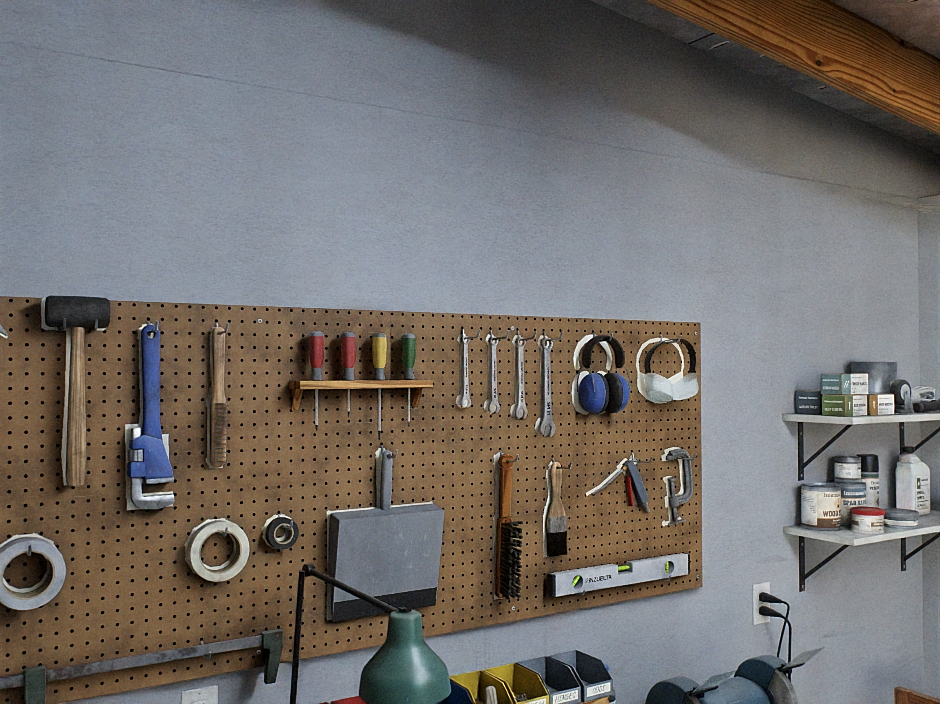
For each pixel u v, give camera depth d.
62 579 1.528
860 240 2.853
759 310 2.595
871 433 2.863
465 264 2.068
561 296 2.214
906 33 2.276
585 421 2.213
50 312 1.524
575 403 2.197
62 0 1.625
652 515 2.324
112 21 1.669
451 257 2.049
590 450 2.219
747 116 2.585
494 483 2.067
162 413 1.678
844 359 2.798
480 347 2.054
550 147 2.205
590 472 2.218
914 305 3.001
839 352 2.785
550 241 2.199
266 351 1.786
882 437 2.893
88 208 1.641
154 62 1.708
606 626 2.269
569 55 2.243
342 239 1.906
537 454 2.133
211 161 1.762
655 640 2.356
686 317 2.439
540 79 2.193
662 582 2.338
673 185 2.423
